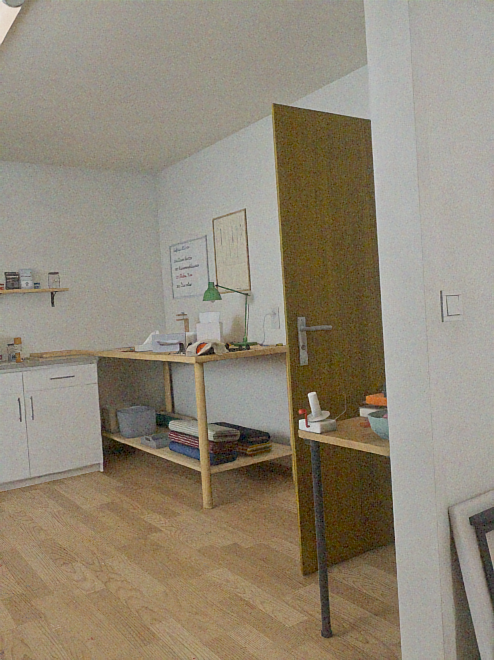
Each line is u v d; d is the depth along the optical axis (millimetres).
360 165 2659
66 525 3294
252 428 4305
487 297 1669
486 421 1660
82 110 3565
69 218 4826
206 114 3782
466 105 1620
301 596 2309
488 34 1684
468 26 1629
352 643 1966
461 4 1611
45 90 3223
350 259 2621
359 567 2529
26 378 4097
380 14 1536
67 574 2651
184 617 2207
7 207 4548
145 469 4397
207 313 4112
